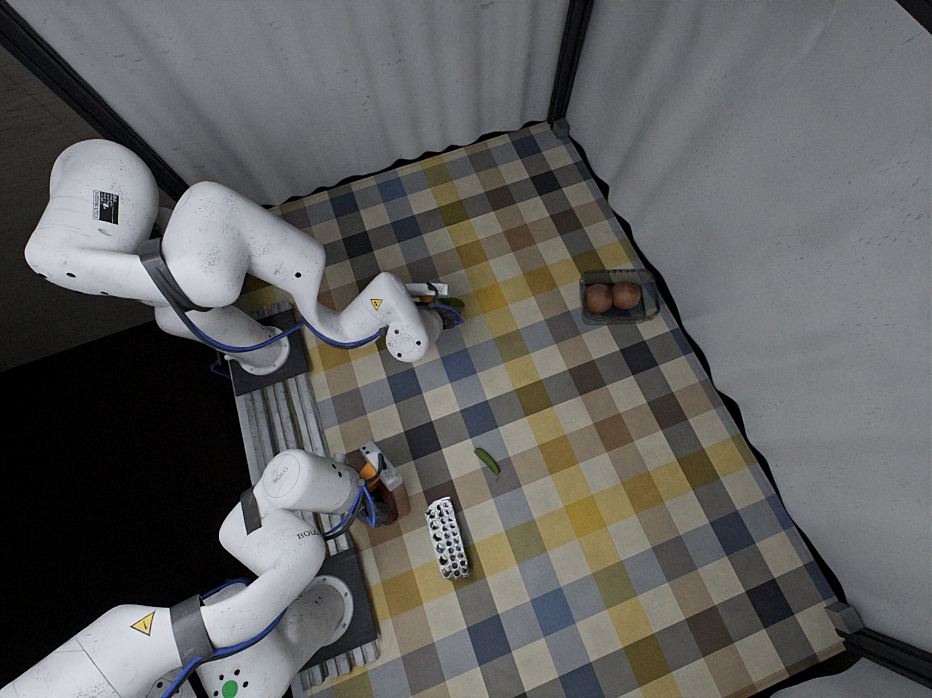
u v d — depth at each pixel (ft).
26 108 3.504
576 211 3.709
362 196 3.803
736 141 2.290
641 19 2.678
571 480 2.982
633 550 2.830
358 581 2.665
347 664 2.540
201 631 1.260
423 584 2.788
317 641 2.151
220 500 5.821
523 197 3.767
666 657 2.632
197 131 2.966
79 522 5.763
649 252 3.467
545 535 2.870
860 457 2.254
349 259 3.595
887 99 1.610
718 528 2.864
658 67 2.674
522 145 3.957
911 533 2.089
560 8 3.072
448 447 3.072
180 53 2.484
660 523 2.881
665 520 2.886
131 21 2.255
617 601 2.735
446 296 2.563
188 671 1.214
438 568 2.817
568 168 3.861
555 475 2.995
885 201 1.714
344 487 1.851
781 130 2.036
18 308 5.447
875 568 2.403
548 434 3.088
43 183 4.116
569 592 2.757
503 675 2.617
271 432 3.044
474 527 2.894
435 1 2.762
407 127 3.571
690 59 2.375
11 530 5.746
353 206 3.770
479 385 3.217
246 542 1.537
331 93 3.047
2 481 5.958
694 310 3.157
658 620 2.697
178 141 2.967
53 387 6.393
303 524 1.610
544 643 2.668
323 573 2.684
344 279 3.534
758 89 2.082
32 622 5.384
